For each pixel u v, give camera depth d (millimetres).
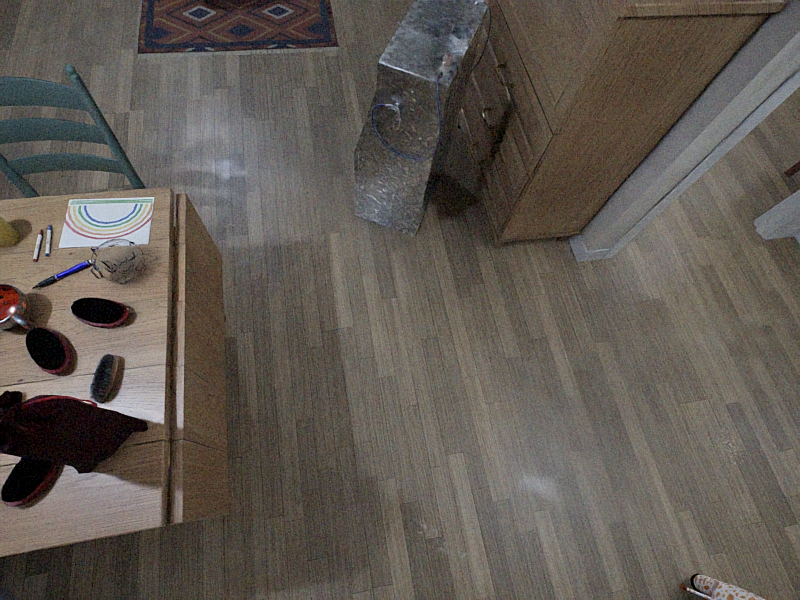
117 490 856
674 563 1576
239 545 1481
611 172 1600
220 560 1459
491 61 1762
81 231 1074
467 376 1792
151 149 2114
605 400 1801
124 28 2432
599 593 1517
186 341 1029
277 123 2250
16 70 2241
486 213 2134
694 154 1434
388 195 1835
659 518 1634
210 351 1213
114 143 1249
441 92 1306
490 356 1835
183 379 981
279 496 1552
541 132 1467
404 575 1488
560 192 1664
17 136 1227
